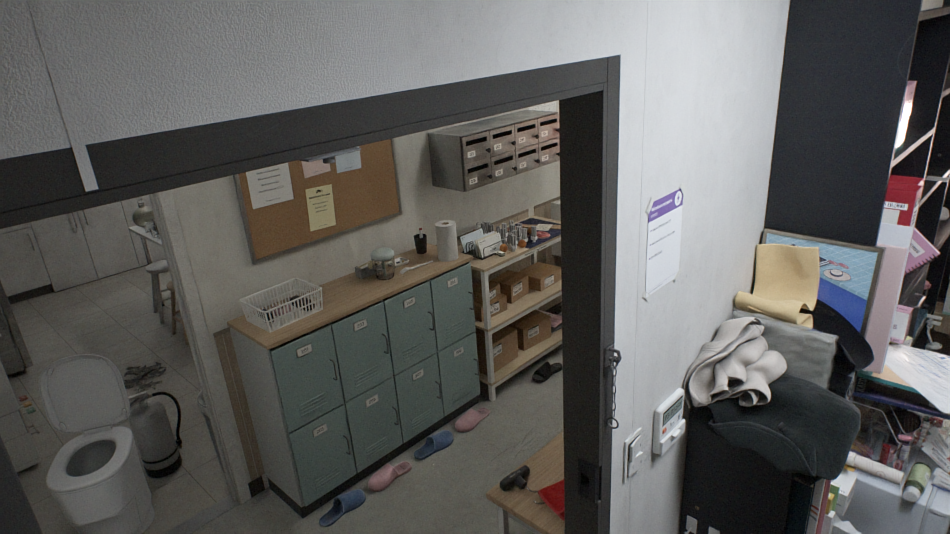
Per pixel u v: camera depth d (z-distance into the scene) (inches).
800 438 57.00
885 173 59.59
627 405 54.36
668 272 54.28
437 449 133.42
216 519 119.30
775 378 60.32
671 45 46.23
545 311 185.10
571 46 37.68
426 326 129.08
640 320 52.53
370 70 27.74
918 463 70.60
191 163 23.01
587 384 50.80
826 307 65.68
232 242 109.78
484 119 148.65
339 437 118.57
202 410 124.30
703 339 63.90
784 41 62.05
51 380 111.86
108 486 105.89
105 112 20.62
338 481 120.87
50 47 19.13
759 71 59.16
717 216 59.50
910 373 68.13
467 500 119.61
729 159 58.59
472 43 31.80
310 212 119.16
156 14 21.07
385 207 132.19
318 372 111.59
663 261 53.12
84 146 20.38
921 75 71.90
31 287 228.21
